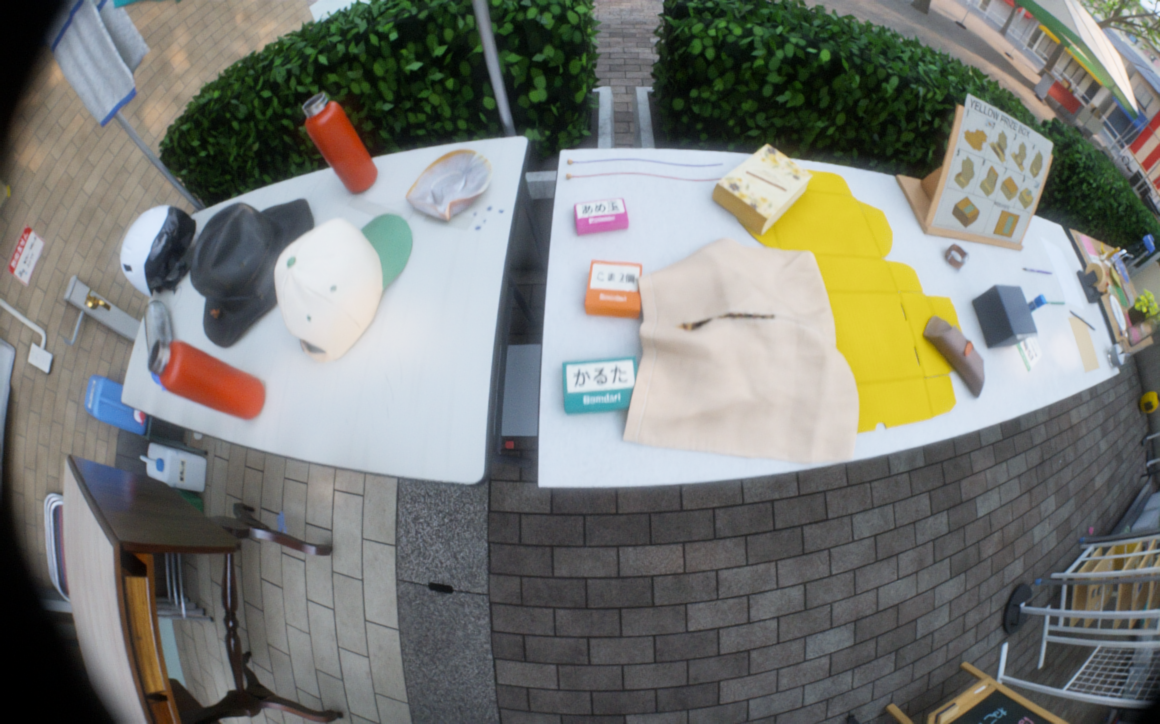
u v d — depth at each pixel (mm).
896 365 493
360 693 657
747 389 430
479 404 420
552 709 732
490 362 442
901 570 908
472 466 389
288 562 833
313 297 359
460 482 380
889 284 556
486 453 397
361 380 423
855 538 974
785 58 666
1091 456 989
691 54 698
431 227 531
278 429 382
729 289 461
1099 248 733
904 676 713
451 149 611
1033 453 1047
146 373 380
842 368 451
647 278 498
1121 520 669
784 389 445
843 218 614
